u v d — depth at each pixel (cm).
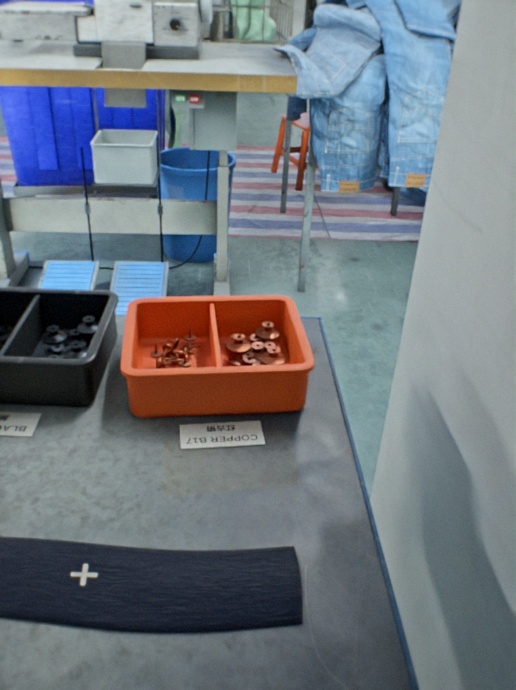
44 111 235.9
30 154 245.1
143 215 203.2
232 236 258.5
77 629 27.3
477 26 39.9
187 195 219.9
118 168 156.8
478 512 39.5
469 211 41.3
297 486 35.2
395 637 27.6
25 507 33.0
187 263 235.3
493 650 36.9
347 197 304.9
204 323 46.3
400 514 56.3
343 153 188.7
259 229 265.6
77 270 198.1
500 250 36.7
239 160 349.5
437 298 47.4
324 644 27.2
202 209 203.2
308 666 26.3
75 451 36.8
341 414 40.8
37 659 26.0
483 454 38.9
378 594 29.4
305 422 39.9
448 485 44.7
